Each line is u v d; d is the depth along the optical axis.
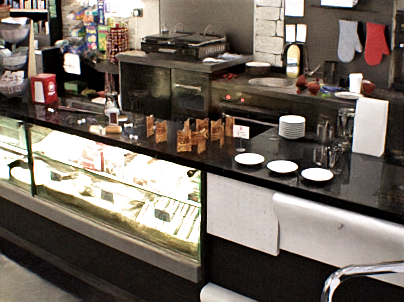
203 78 3.849
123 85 4.366
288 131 2.394
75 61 5.132
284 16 3.952
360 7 3.580
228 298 2.276
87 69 5.189
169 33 4.375
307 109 3.428
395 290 1.839
